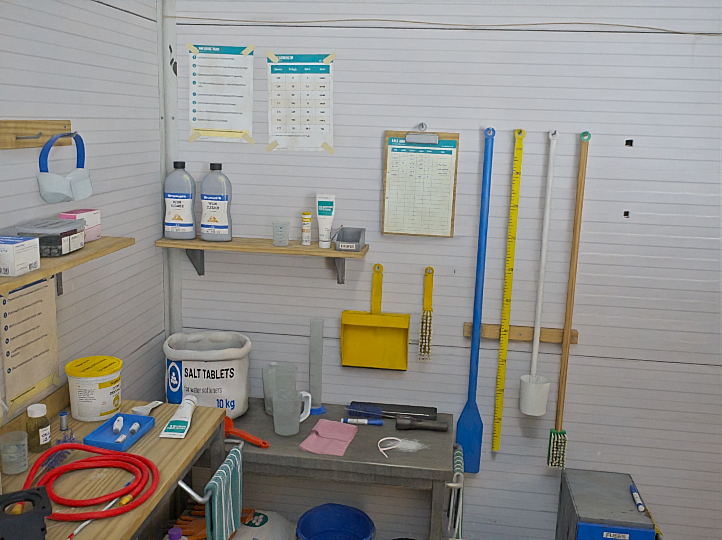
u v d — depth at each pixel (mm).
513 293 2253
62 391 1740
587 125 2121
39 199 1616
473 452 2313
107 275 1961
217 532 1614
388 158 2186
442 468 1979
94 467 1476
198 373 2177
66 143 1685
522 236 2213
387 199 2211
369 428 2220
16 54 1500
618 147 2123
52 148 1656
